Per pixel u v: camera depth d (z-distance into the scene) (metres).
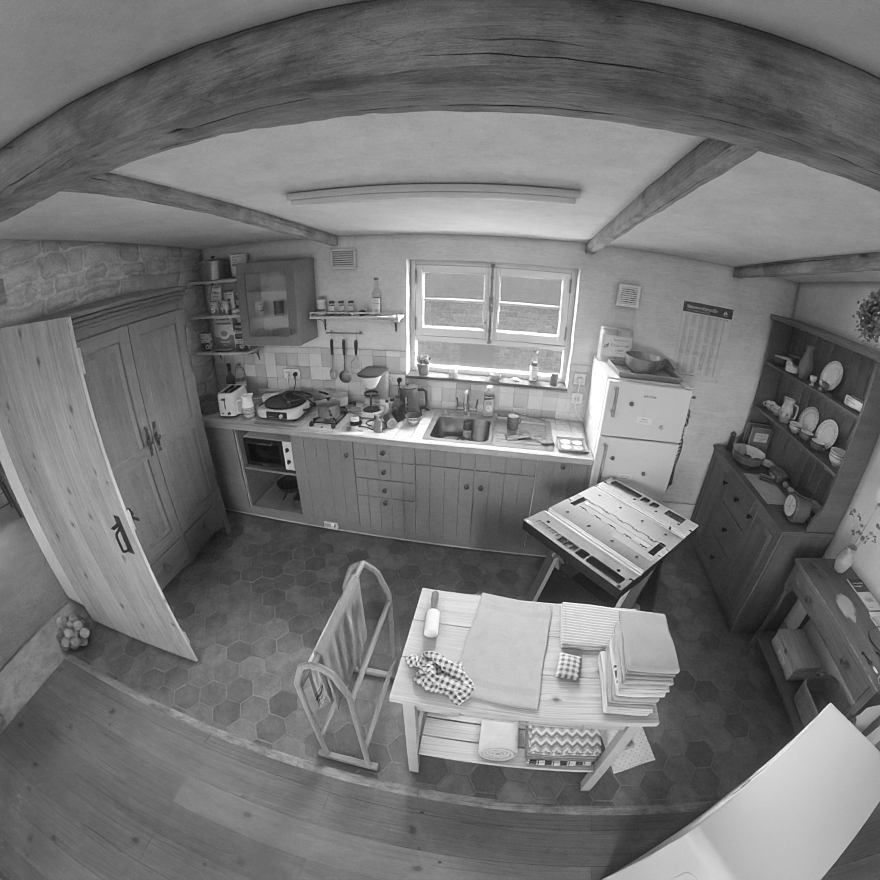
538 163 1.143
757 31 0.322
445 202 1.769
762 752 1.514
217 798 1.389
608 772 1.590
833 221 0.974
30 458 1.561
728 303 2.498
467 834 1.364
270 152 1.049
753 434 2.664
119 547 1.696
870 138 0.339
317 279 2.963
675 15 0.343
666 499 3.253
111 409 1.909
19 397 1.396
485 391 3.124
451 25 0.407
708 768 1.512
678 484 3.174
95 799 1.200
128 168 0.959
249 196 1.540
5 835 0.845
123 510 1.566
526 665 1.391
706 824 0.735
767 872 0.563
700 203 1.240
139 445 2.150
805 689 1.588
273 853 1.211
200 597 2.535
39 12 0.220
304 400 3.092
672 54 0.373
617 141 0.877
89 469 1.494
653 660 1.072
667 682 1.059
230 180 1.281
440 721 1.679
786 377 2.483
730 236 1.601
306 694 1.988
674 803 1.388
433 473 2.844
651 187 1.153
